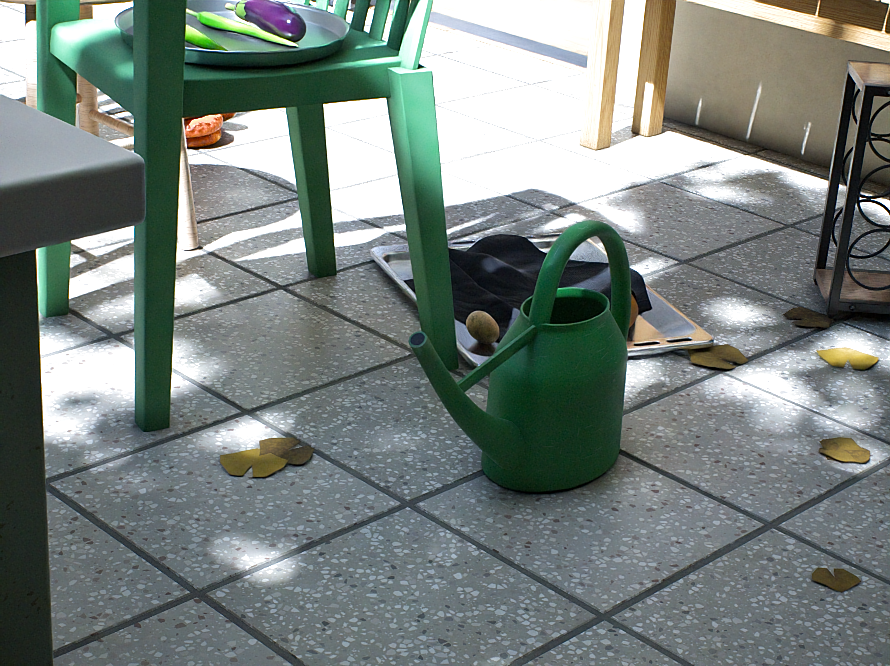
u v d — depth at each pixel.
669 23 3.270
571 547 1.851
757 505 1.967
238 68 2.017
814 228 2.896
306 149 2.429
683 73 3.426
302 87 2.030
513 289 2.531
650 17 3.263
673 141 3.331
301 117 2.401
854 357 2.382
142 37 1.870
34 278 0.634
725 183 3.100
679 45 3.416
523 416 1.919
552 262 1.905
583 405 1.932
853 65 2.472
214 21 2.151
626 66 3.531
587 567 1.814
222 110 1.986
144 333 1.993
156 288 1.977
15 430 0.651
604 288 2.402
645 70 3.305
